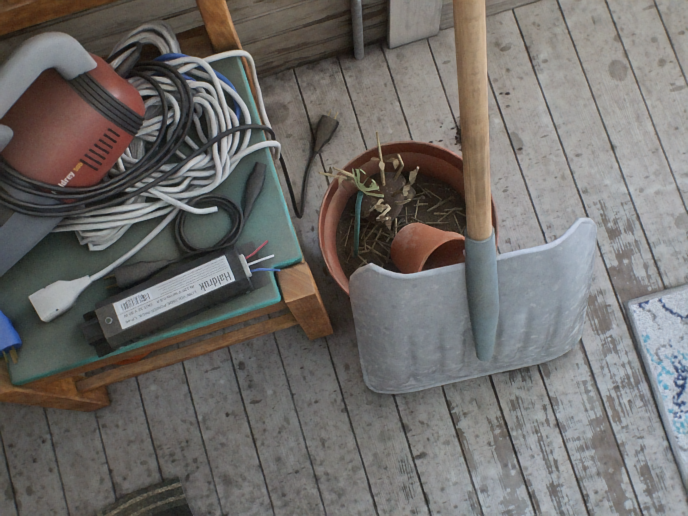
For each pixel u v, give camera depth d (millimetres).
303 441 1625
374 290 1298
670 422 1595
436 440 1615
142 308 1172
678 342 1620
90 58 1104
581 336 1594
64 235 1236
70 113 1087
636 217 1673
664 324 1627
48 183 1104
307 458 1619
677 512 1574
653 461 1592
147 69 1220
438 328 1364
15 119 1103
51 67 1118
